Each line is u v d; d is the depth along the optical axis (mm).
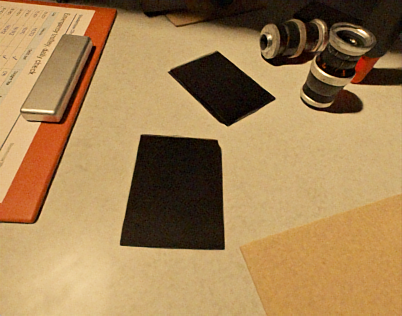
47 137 162
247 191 158
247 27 266
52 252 128
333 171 173
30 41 213
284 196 158
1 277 120
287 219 150
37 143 159
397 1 173
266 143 181
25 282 120
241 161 170
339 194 163
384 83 234
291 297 125
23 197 139
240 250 137
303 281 130
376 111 211
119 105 188
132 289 122
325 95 191
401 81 238
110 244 133
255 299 125
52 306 116
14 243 129
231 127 186
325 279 131
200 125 185
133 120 181
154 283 125
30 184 143
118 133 174
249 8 284
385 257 141
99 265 127
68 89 176
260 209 152
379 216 154
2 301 115
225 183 160
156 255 132
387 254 142
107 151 165
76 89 188
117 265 128
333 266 135
